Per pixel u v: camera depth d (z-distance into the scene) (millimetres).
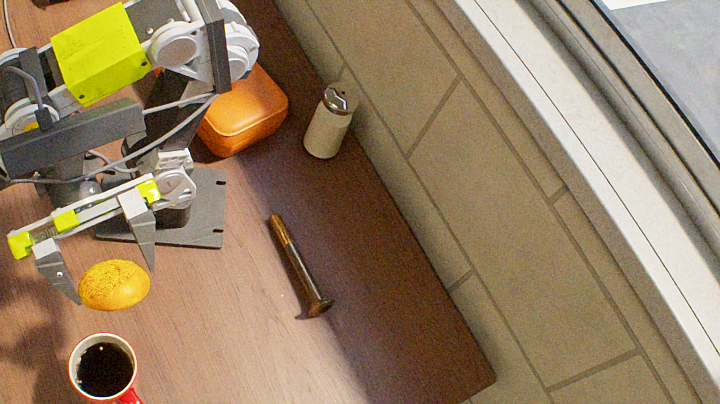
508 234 790
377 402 808
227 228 872
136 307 780
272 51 1060
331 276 881
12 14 948
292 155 964
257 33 1072
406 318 881
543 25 720
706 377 540
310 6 1049
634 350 653
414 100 878
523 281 791
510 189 761
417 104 875
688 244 610
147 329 770
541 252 745
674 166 632
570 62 699
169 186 741
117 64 519
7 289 739
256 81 921
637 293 593
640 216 608
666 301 564
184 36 524
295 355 809
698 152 608
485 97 748
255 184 920
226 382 766
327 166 973
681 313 561
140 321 772
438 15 773
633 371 662
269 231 889
